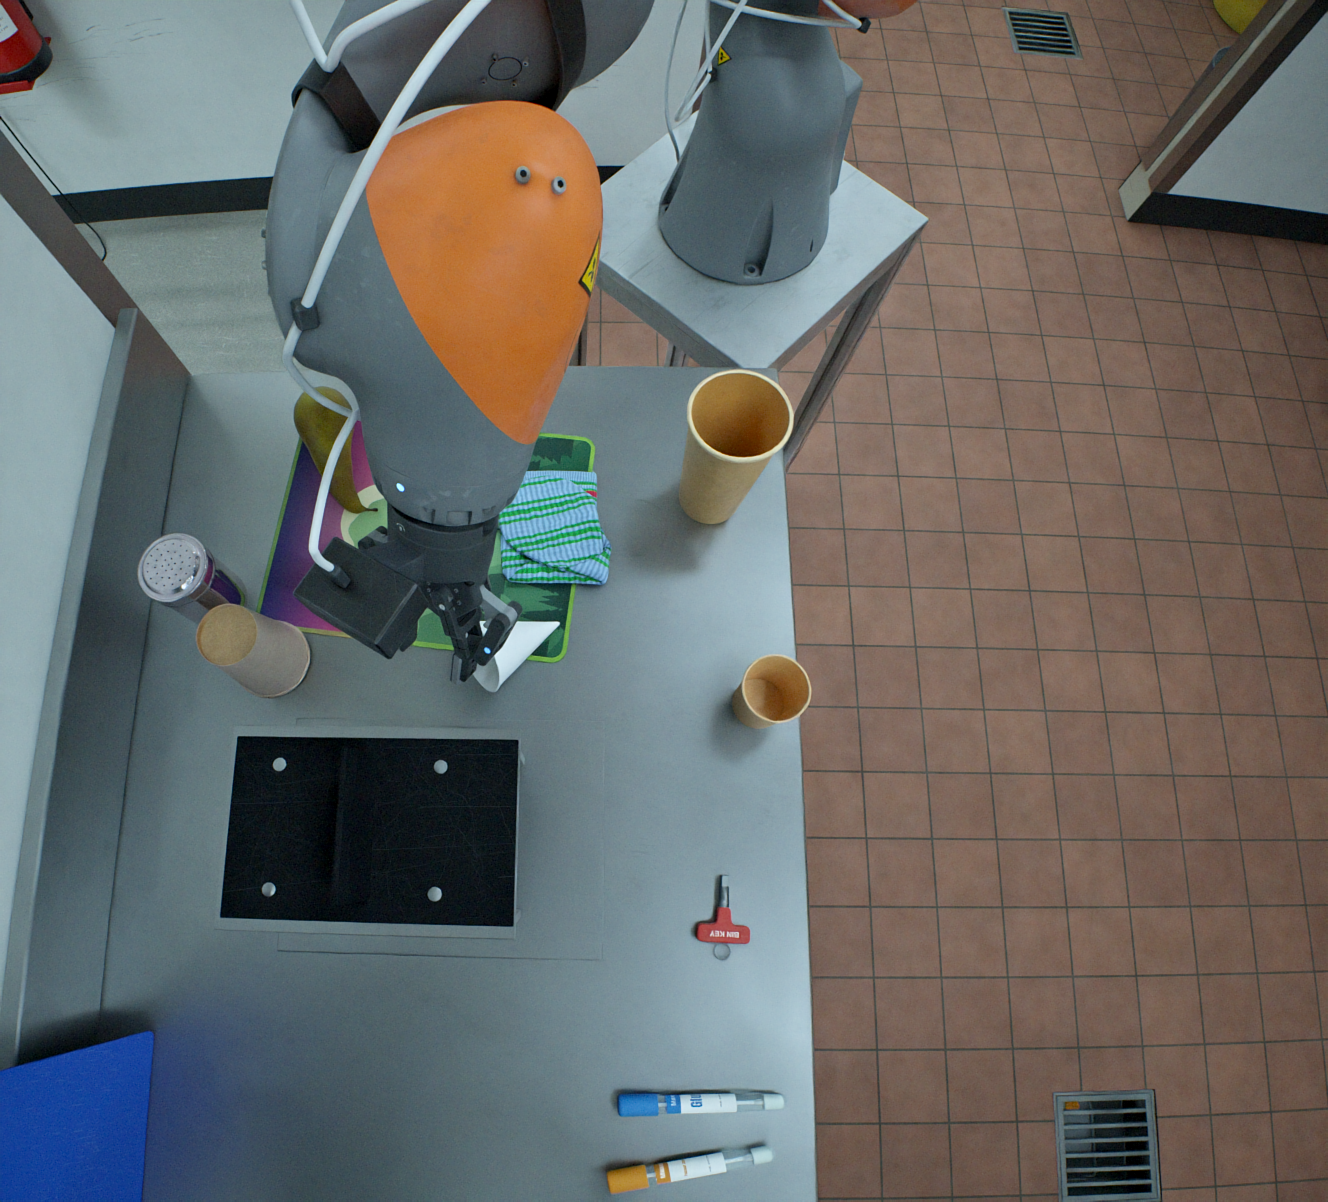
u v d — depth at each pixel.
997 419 1.683
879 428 1.684
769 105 0.700
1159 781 1.501
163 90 1.523
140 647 0.659
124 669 0.635
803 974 0.594
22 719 0.544
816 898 1.473
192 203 1.837
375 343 0.301
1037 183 1.830
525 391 0.331
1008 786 1.508
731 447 0.648
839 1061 1.408
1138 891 1.457
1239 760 1.505
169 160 1.706
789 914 0.604
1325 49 1.287
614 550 0.674
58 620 0.568
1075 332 1.730
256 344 1.776
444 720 0.639
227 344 1.779
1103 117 1.880
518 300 0.287
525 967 0.601
